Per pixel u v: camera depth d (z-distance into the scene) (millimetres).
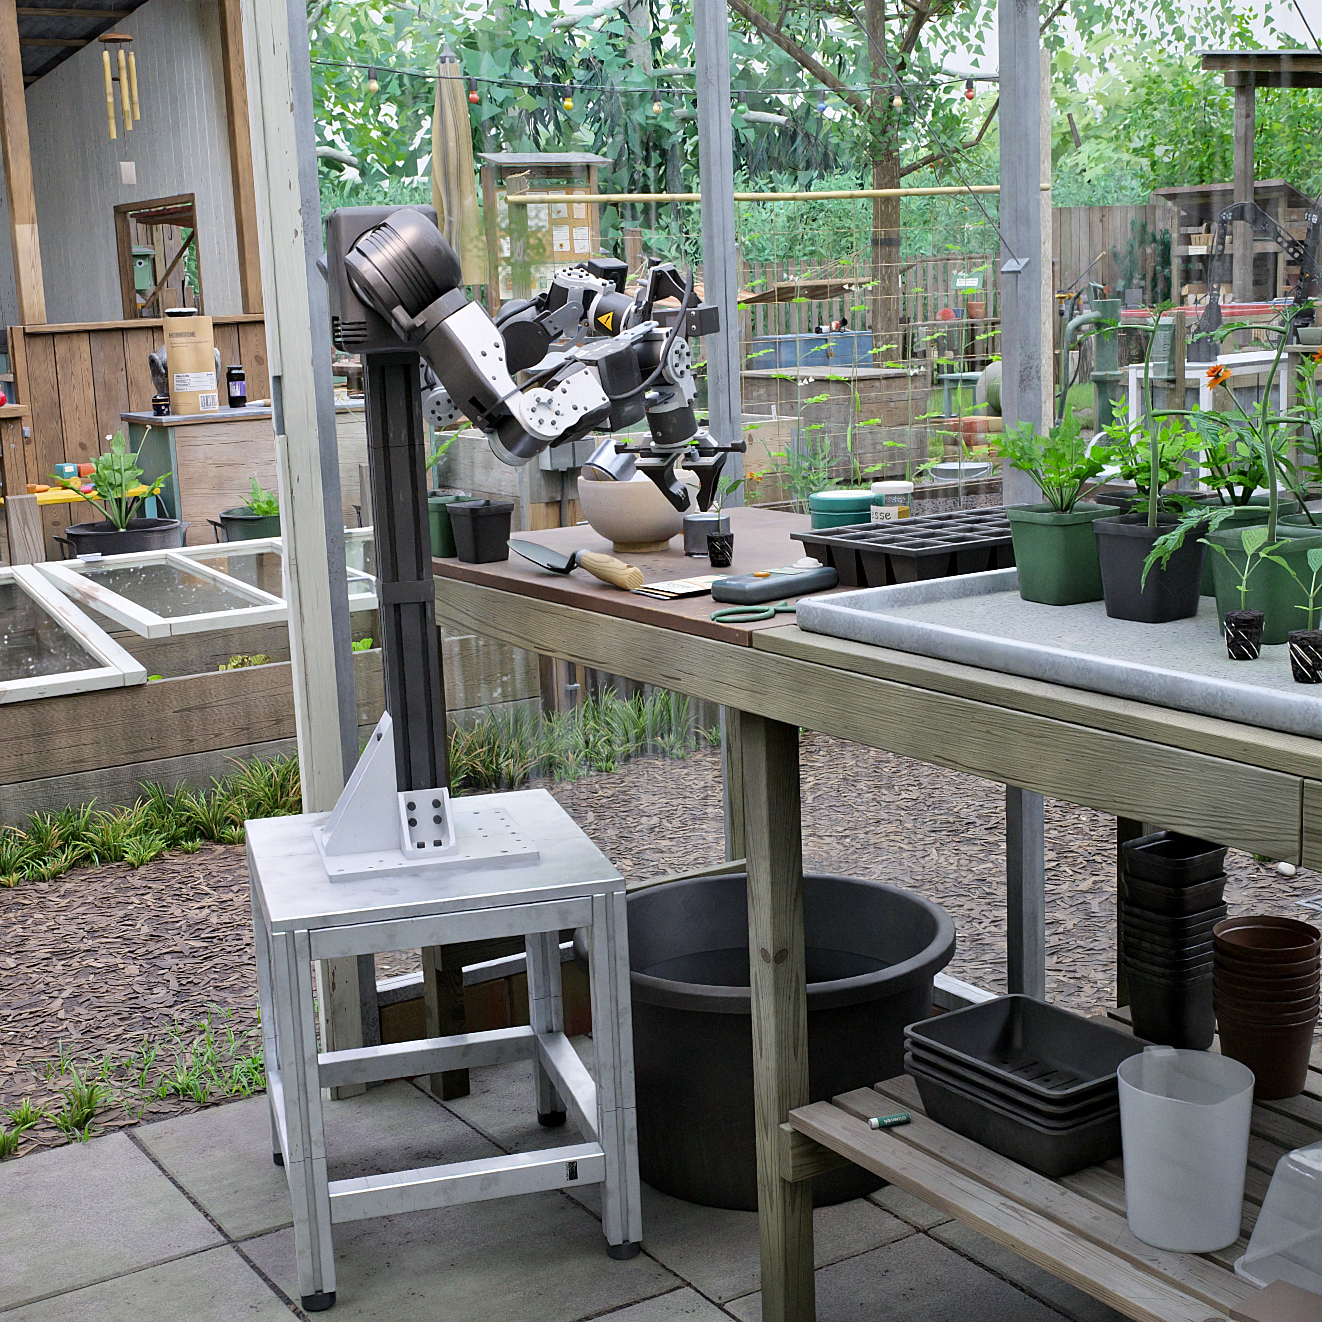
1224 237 7223
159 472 7038
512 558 2624
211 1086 3000
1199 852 2259
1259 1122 2063
